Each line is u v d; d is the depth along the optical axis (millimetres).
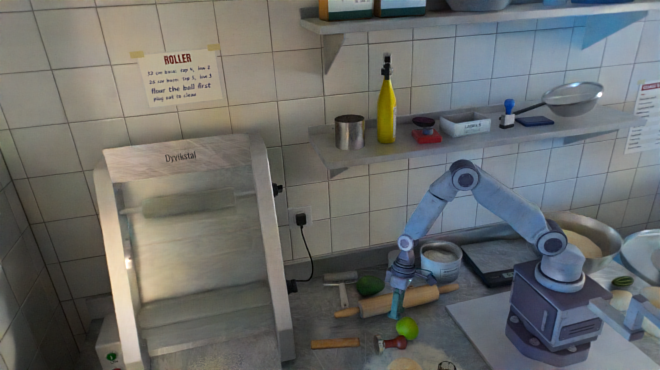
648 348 1281
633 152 1823
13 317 1175
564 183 1803
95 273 1456
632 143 1801
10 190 1257
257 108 1365
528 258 1706
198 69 1274
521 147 1675
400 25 1107
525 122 1421
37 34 1145
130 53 1213
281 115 1393
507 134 1358
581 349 1213
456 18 1135
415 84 1463
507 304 1455
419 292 1468
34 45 1153
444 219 1725
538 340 1249
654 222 2037
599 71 1624
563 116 1465
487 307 1447
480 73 1505
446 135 1375
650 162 1874
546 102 1467
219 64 1285
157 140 1330
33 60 1166
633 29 1584
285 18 1278
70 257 1412
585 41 1539
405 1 1152
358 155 1254
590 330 1197
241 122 1371
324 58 1348
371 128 1472
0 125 1209
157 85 1264
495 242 1755
